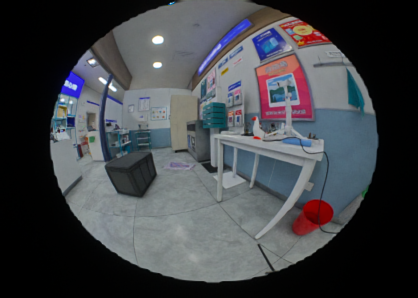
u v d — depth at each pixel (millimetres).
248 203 698
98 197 347
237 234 360
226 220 515
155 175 1177
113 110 1627
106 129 1370
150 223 381
